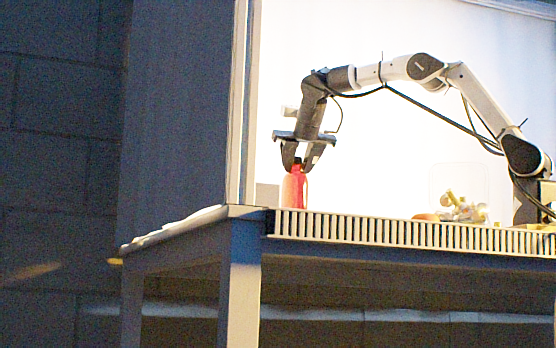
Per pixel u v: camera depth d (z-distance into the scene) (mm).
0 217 1929
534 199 1331
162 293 2045
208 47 1228
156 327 2027
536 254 1250
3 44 1991
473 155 2387
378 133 2274
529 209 1348
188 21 1403
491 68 2452
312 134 1713
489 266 1255
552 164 1411
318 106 1677
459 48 2425
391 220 1157
